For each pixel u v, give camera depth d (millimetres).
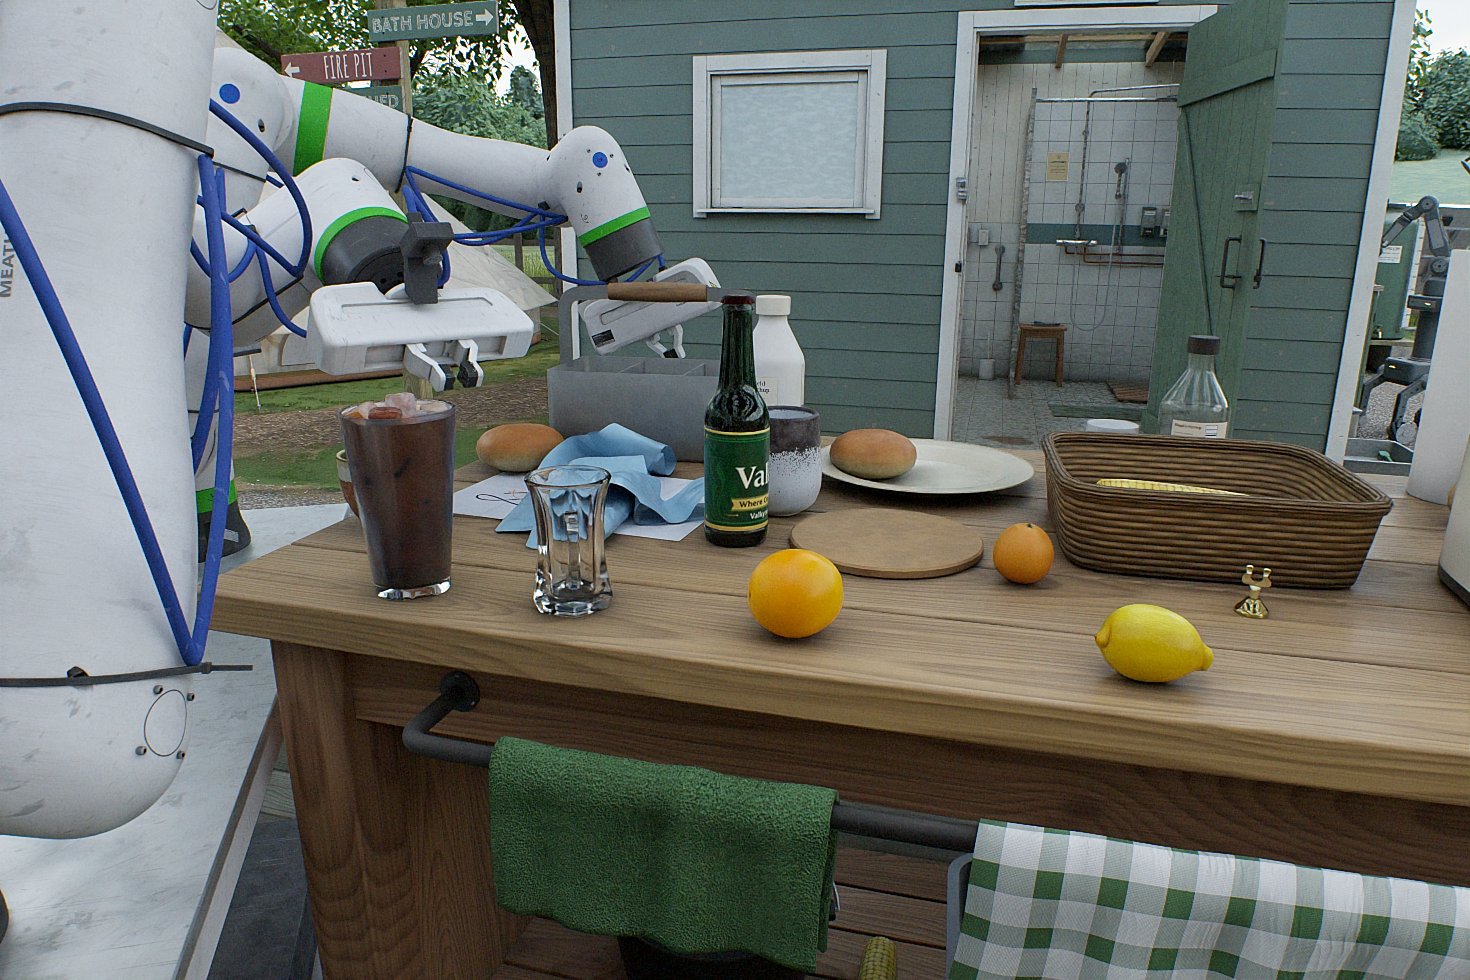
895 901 1337
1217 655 658
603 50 4604
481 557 843
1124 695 601
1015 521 960
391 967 899
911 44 4226
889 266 4514
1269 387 4197
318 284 928
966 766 675
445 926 1074
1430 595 767
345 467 878
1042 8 4050
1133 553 798
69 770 436
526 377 7329
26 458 434
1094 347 7251
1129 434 991
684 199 4691
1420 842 601
